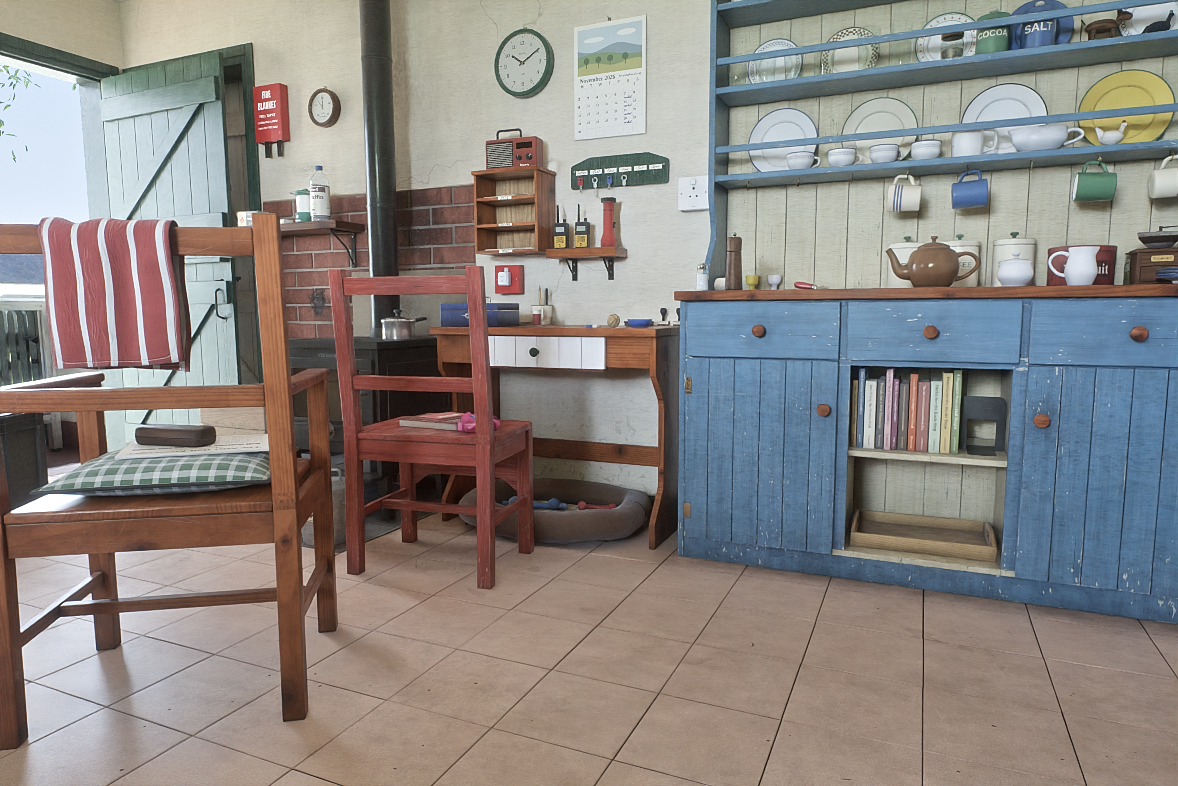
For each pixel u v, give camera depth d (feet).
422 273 10.818
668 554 8.207
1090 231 7.478
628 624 6.388
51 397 4.432
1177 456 6.149
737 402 7.619
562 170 9.837
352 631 6.268
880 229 8.273
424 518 9.665
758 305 7.428
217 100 11.422
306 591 5.418
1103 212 7.417
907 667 5.603
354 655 5.833
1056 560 6.589
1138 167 7.263
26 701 5.162
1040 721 4.864
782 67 8.479
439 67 10.442
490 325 8.972
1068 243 7.565
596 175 9.578
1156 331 6.118
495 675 5.504
